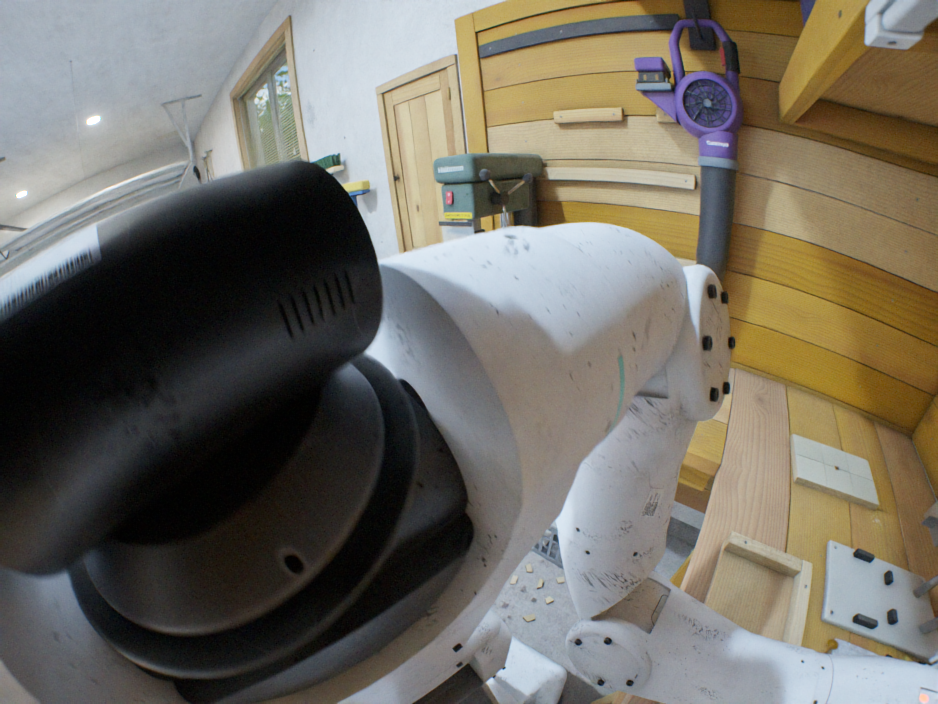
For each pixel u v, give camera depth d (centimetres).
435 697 29.0
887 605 17.7
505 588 123.9
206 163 358.4
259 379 5.4
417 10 93.4
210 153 330.8
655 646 18.4
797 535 38.2
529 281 9.1
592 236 12.7
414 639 11.5
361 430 7.4
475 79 96.0
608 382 9.7
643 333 11.6
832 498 40.4
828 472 44.0
